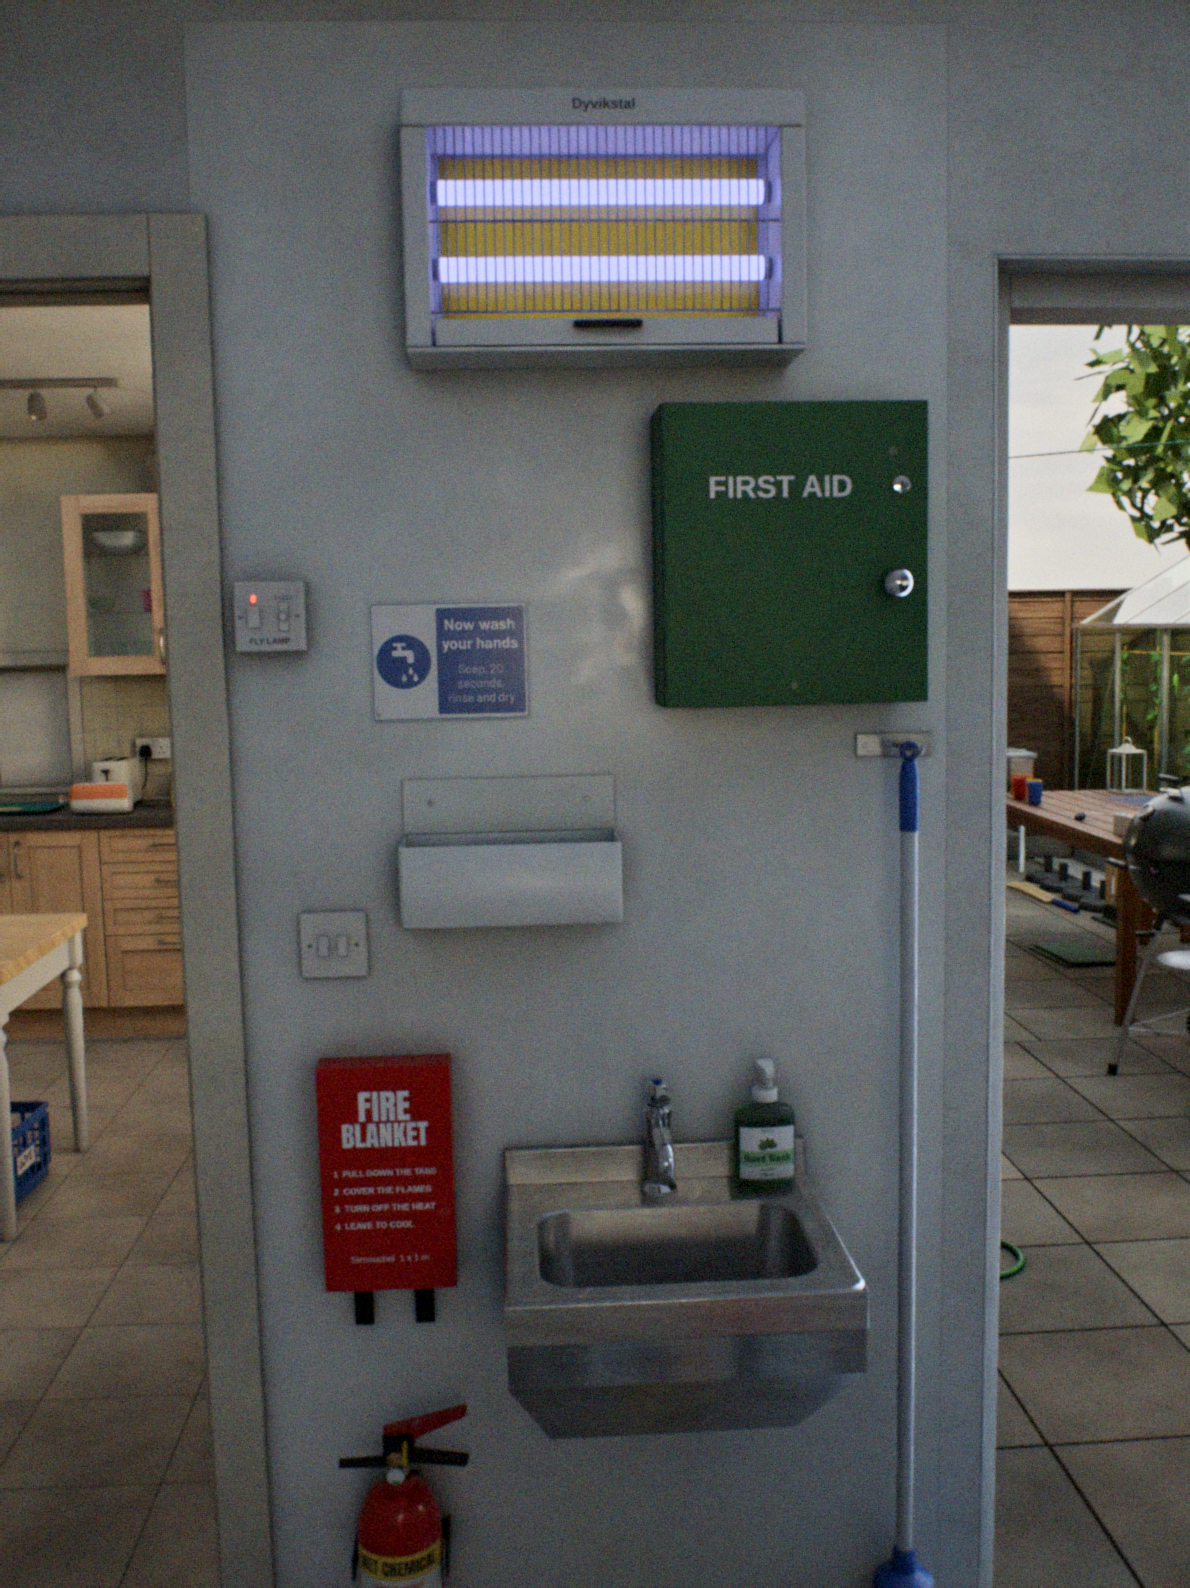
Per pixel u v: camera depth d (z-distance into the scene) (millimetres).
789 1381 1609
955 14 1791
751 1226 1839
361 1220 1865
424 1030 1891
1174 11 1807
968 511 1861
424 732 1849
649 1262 1832
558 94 1657
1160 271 1905
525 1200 1855
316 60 1751
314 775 1846
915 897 1823
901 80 1795
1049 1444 2803
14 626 6101
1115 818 5770
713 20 1775
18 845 5617
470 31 1758
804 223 1690
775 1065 1925
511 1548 1978
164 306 1759
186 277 1757
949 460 1852
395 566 1824
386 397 1800
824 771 1885
